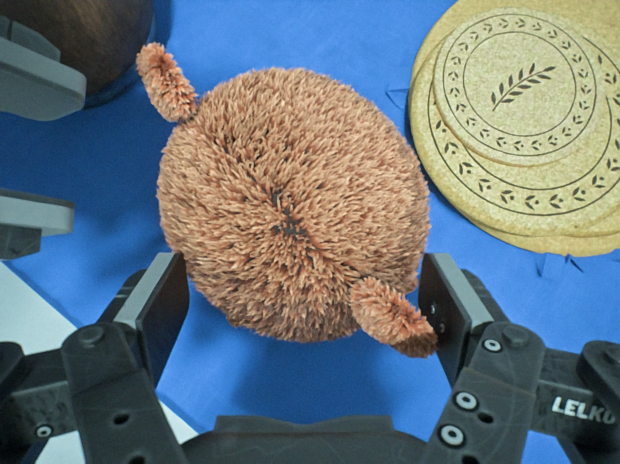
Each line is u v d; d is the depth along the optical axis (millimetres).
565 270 264
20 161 274
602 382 81
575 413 87
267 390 251
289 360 254
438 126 249
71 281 260
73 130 278
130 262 263
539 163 241
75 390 77
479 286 119
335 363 254
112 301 112
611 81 256
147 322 101
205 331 256
